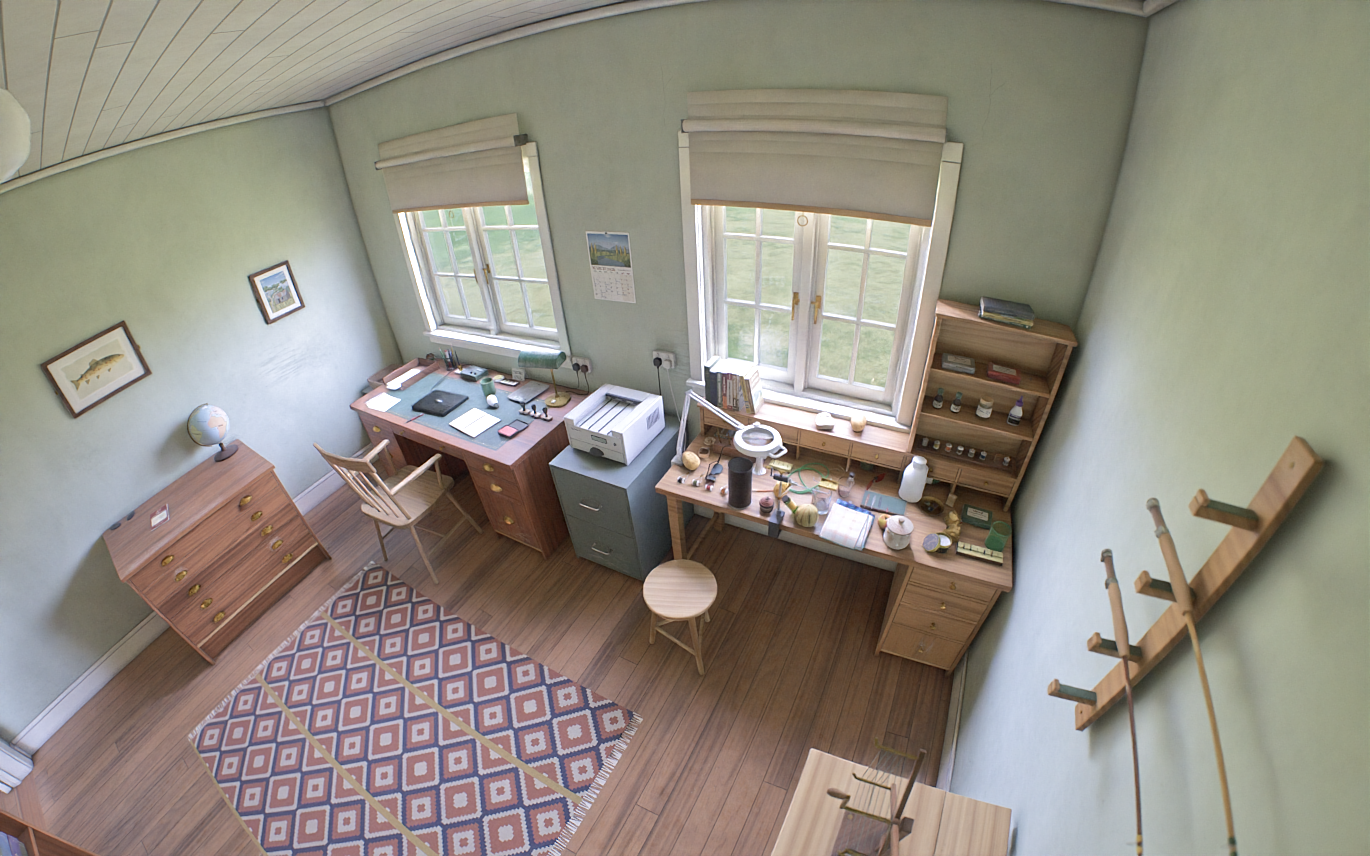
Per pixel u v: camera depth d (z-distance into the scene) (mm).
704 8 1506
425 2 1173
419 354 3527
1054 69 1186
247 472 2249
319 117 2467
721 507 2069
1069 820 751
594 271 2413
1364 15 270
